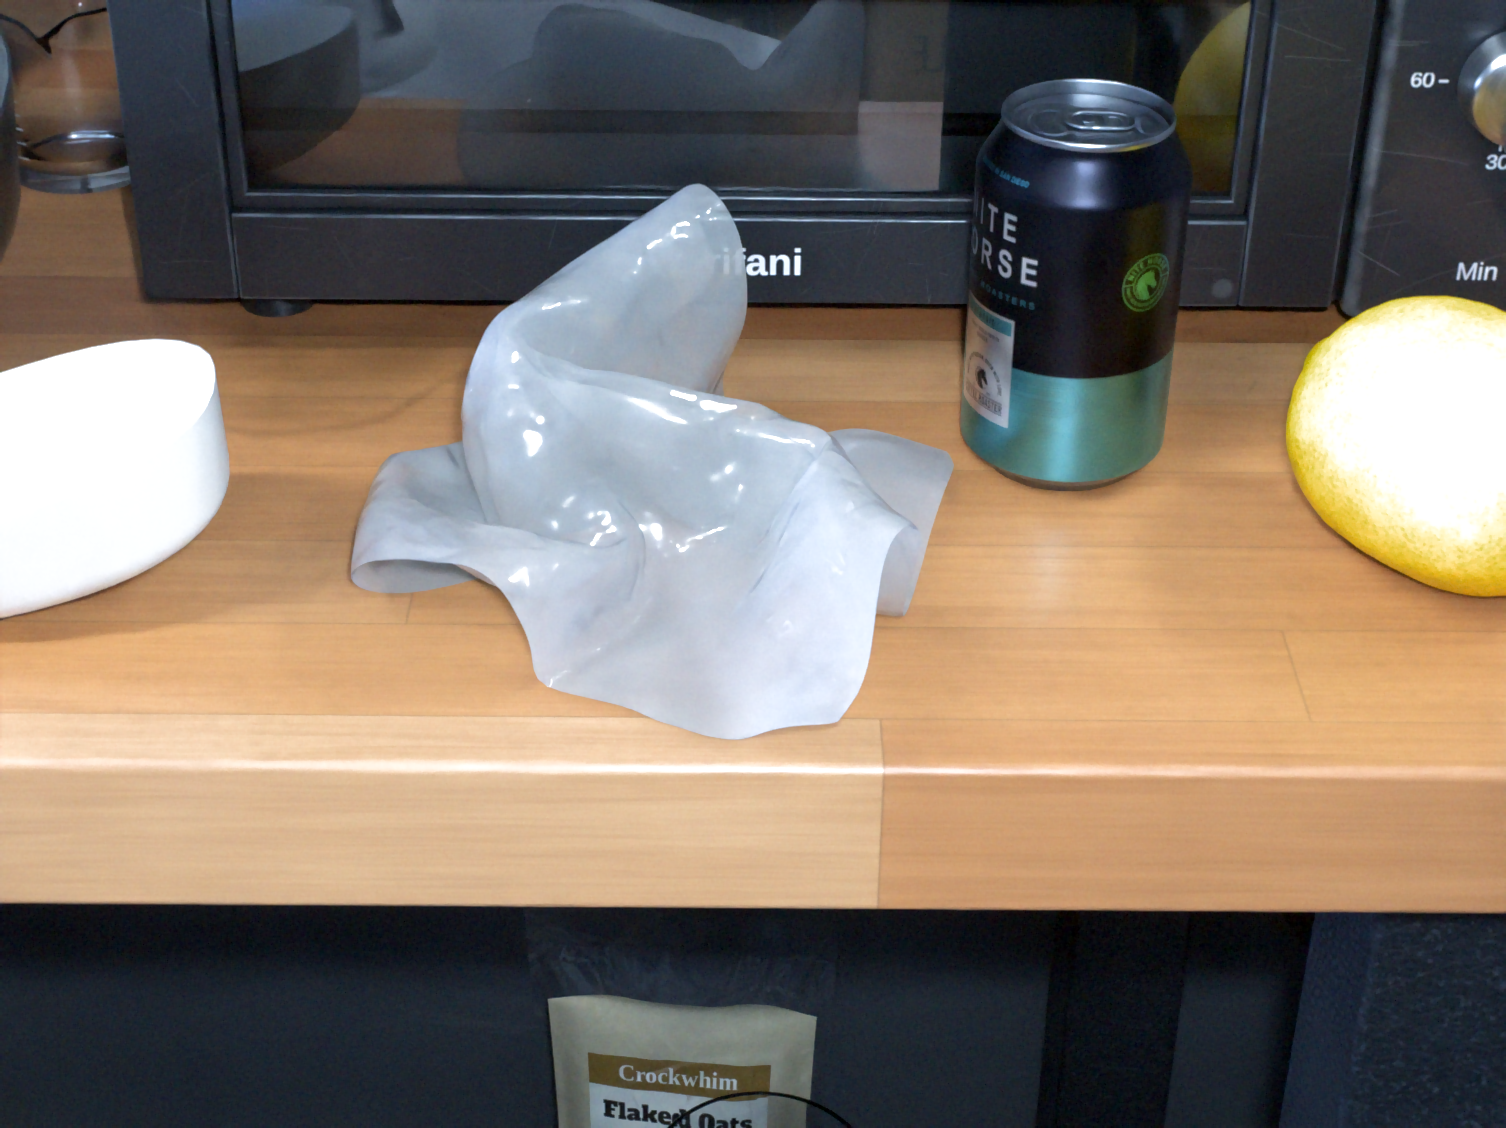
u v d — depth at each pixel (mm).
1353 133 722
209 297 750
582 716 612
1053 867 611
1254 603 656
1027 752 601
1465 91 708
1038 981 1433
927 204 738
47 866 611
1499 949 678
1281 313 798
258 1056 1465
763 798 600
